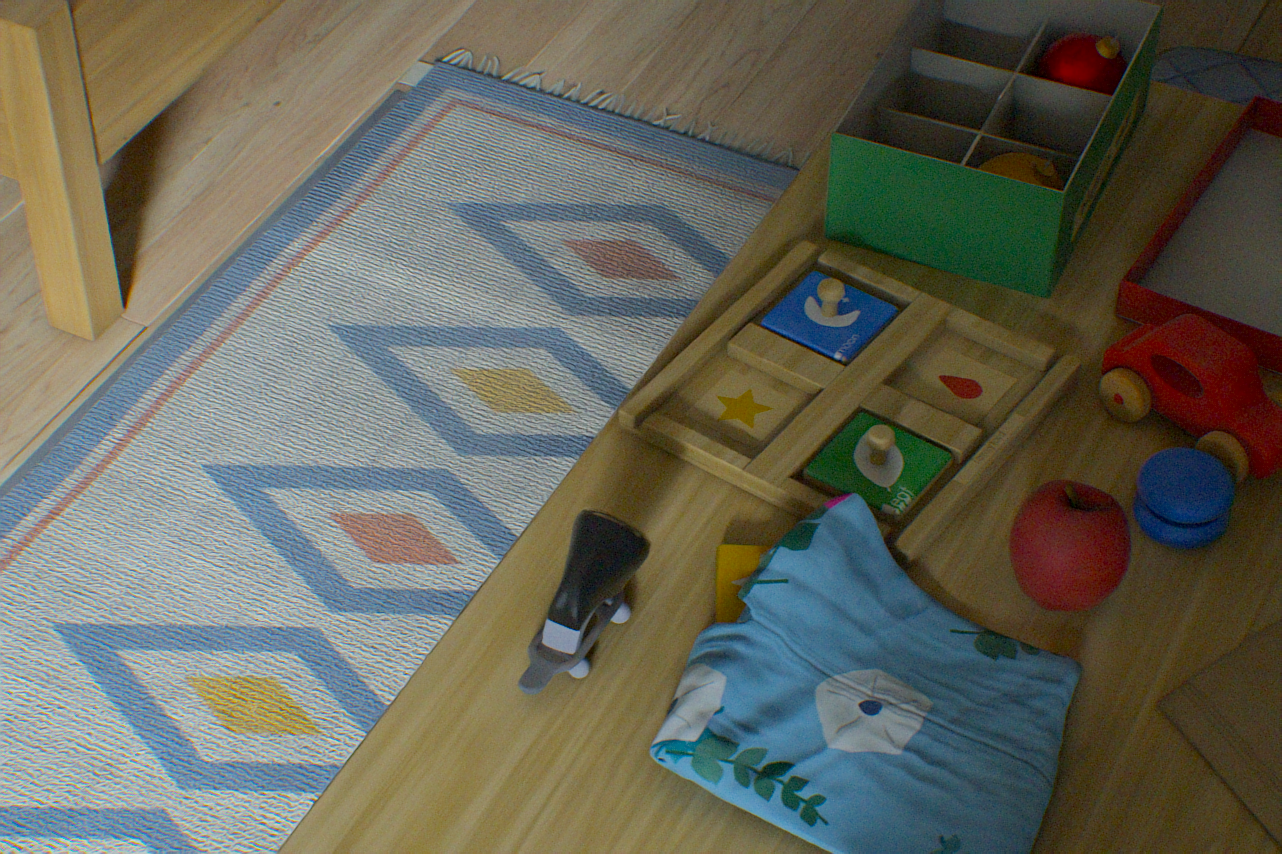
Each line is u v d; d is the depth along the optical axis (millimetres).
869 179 1547
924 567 1377
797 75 3016
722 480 1428
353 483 2481
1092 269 1570
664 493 1420
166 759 2219
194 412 2559
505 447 2522
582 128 2925
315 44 3063
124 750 2227
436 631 2336
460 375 2604
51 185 2508
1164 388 1439
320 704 2268
